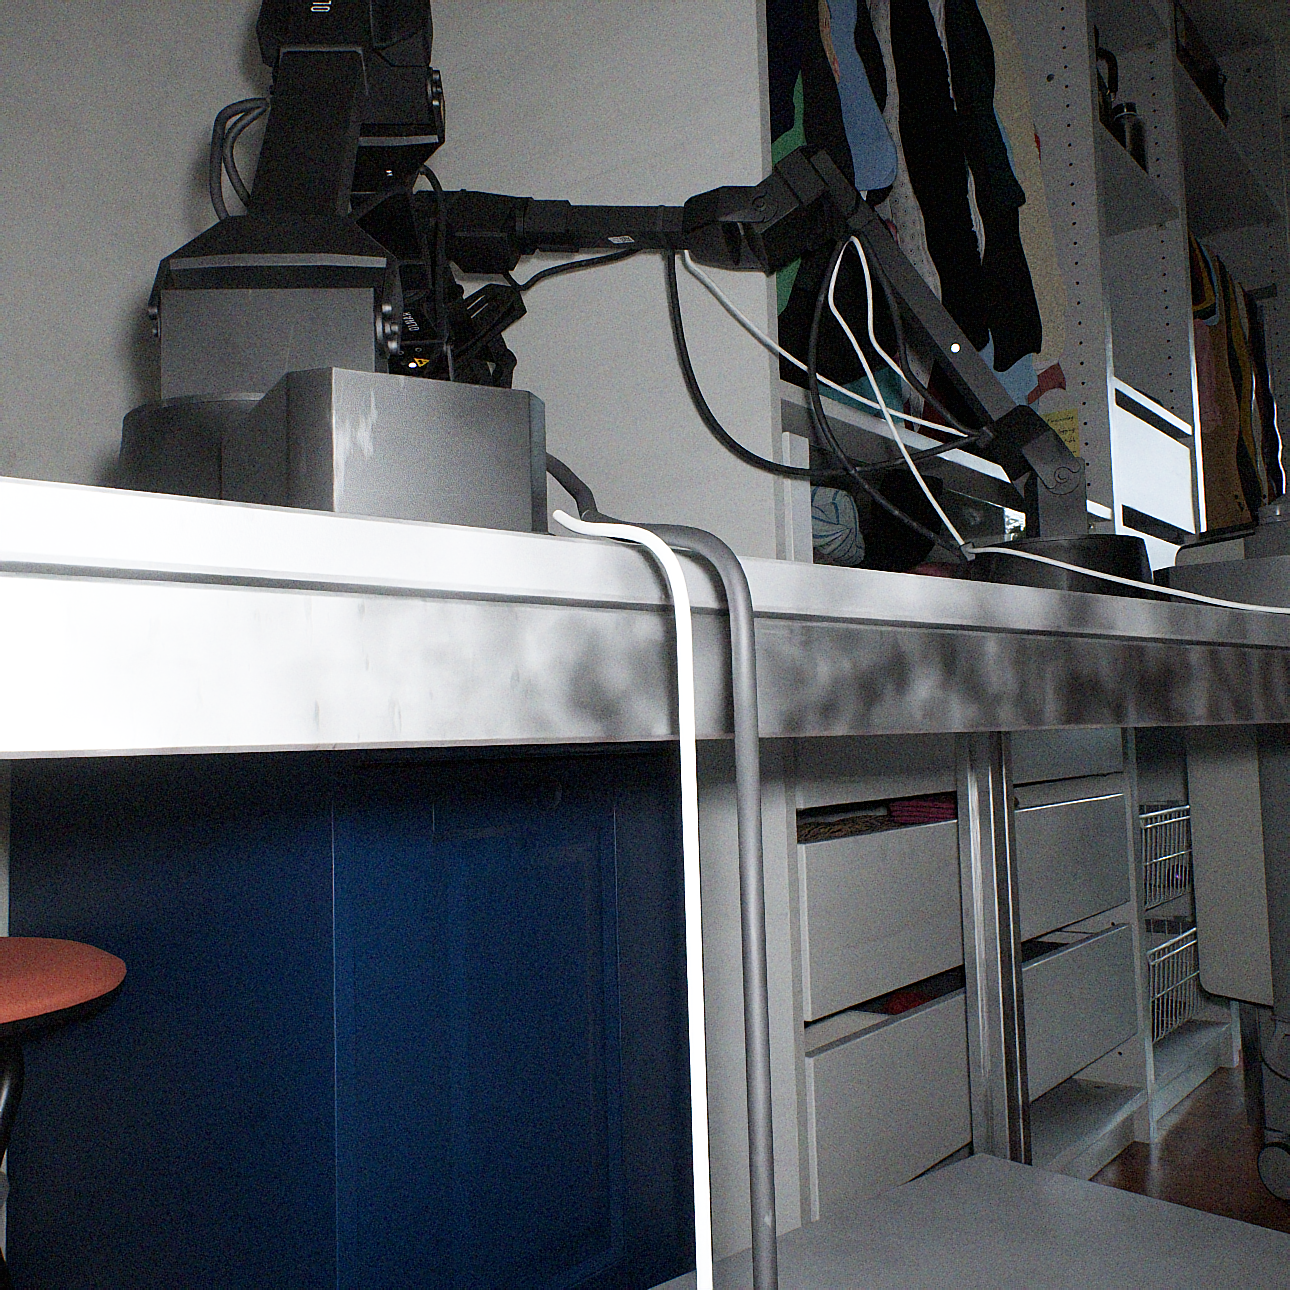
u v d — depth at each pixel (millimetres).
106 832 1013
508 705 316
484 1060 960
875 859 1256
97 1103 1005
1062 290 1857
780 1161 1113
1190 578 848
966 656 447
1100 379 1945
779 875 1125
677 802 1160
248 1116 882
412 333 994
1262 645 617
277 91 635
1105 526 1931
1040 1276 832
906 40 1657
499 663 315
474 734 308
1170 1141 1861
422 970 911
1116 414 1987
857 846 1229
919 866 1331
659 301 1236
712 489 1187
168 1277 934
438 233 908
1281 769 1480
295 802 863
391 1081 882
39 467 1218
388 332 539
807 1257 873
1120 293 2426
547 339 1327
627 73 1273
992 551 910
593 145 1298
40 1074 1063
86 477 1255
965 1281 827
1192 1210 938
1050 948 1909
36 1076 1067
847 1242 897
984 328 1589
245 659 271
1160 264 2382
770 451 1149
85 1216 1010
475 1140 947
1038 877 1590
